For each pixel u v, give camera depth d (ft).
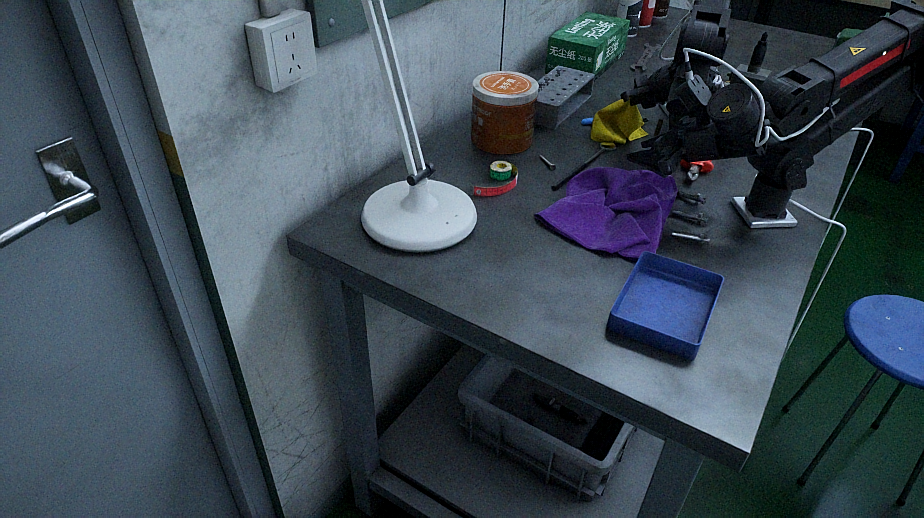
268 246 3.296
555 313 2.868
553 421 4.963
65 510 3.123
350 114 3.470
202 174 2.770
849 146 4.206
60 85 2.384
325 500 4.876
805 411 5.932
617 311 2.878
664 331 2.788
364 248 3.203
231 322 3.266
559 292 2.981
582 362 2.640
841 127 3.199
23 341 2.625
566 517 4.357
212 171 2.811
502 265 3.127
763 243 3.330
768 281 3.087
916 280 7.495
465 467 4.641
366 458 4.461
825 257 7.797
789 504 5.182
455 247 3.230
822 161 4.037
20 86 2.270
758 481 5.340
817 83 2.920
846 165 4.005
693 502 5.172
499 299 2.931
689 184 3.773
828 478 5.381
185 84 2.539
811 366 6.377
